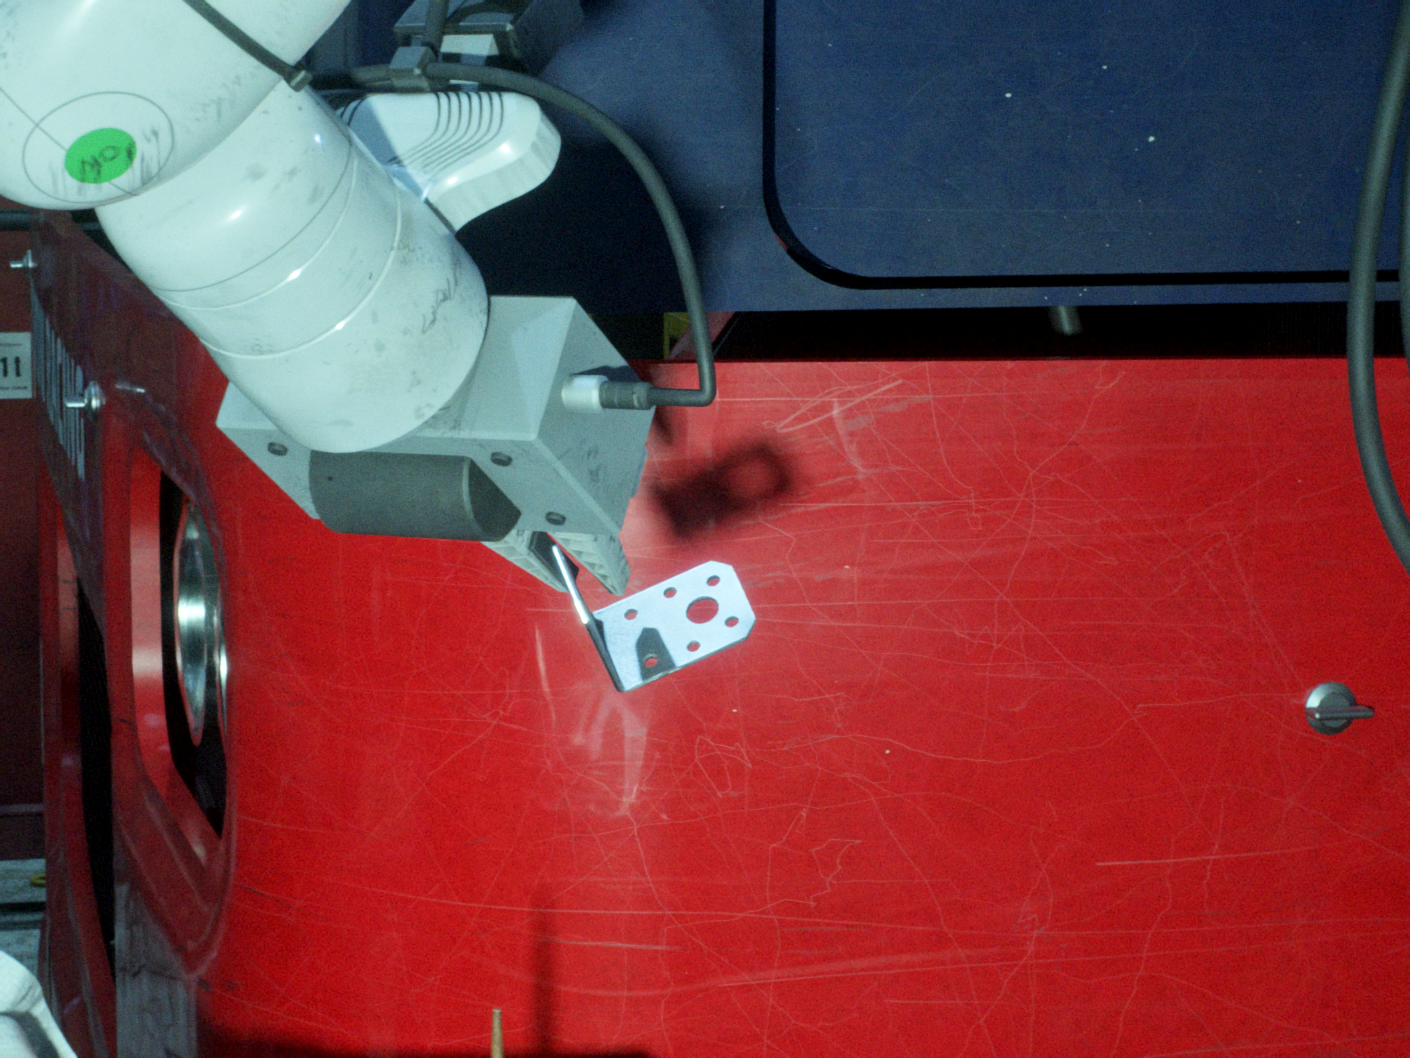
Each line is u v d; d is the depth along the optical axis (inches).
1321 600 66.25
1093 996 66.96
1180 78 67.07
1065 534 65.58
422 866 66.54
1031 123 66.57
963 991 66.69
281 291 37.80
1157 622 66.00
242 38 34.21
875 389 64.83
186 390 70.58
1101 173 67.01
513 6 42.23
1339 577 66.22
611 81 64.75
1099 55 66.66
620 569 45.50
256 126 37.16
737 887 65.96
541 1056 66.34
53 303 99.82
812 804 65.87
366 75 41.50
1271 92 67.50
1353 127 67.95
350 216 37.95
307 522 67.07
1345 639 66.40
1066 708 66.07
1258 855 66.86
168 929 75.98
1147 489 65.61
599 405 40.54
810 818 65.91
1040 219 66.88
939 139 66.23
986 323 151.36
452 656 65.69
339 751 67.22
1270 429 65.67
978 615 65.65
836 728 65.70
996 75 66.29
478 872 66.12
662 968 66.00
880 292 66.42
